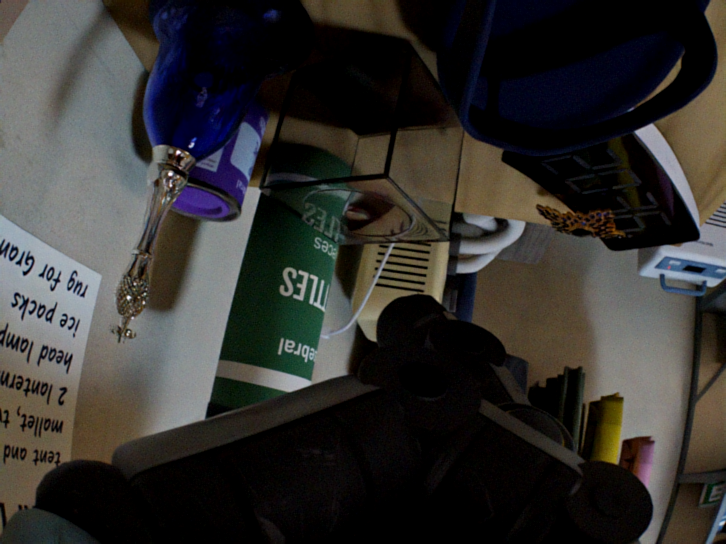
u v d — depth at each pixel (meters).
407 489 0.085
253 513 0.066
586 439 1.280
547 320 1.701
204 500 0.063
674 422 1.537
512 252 1.144
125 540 0.054
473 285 1.221
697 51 0.150
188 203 0.344
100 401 0.326
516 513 0.079
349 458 0.077
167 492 0.061
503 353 0.164
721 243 1.224
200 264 0.464
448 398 0.093
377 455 0.080
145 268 0.225
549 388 1.336
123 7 0.257
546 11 0.182
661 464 1.496
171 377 0.431
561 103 0.236
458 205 0.442
